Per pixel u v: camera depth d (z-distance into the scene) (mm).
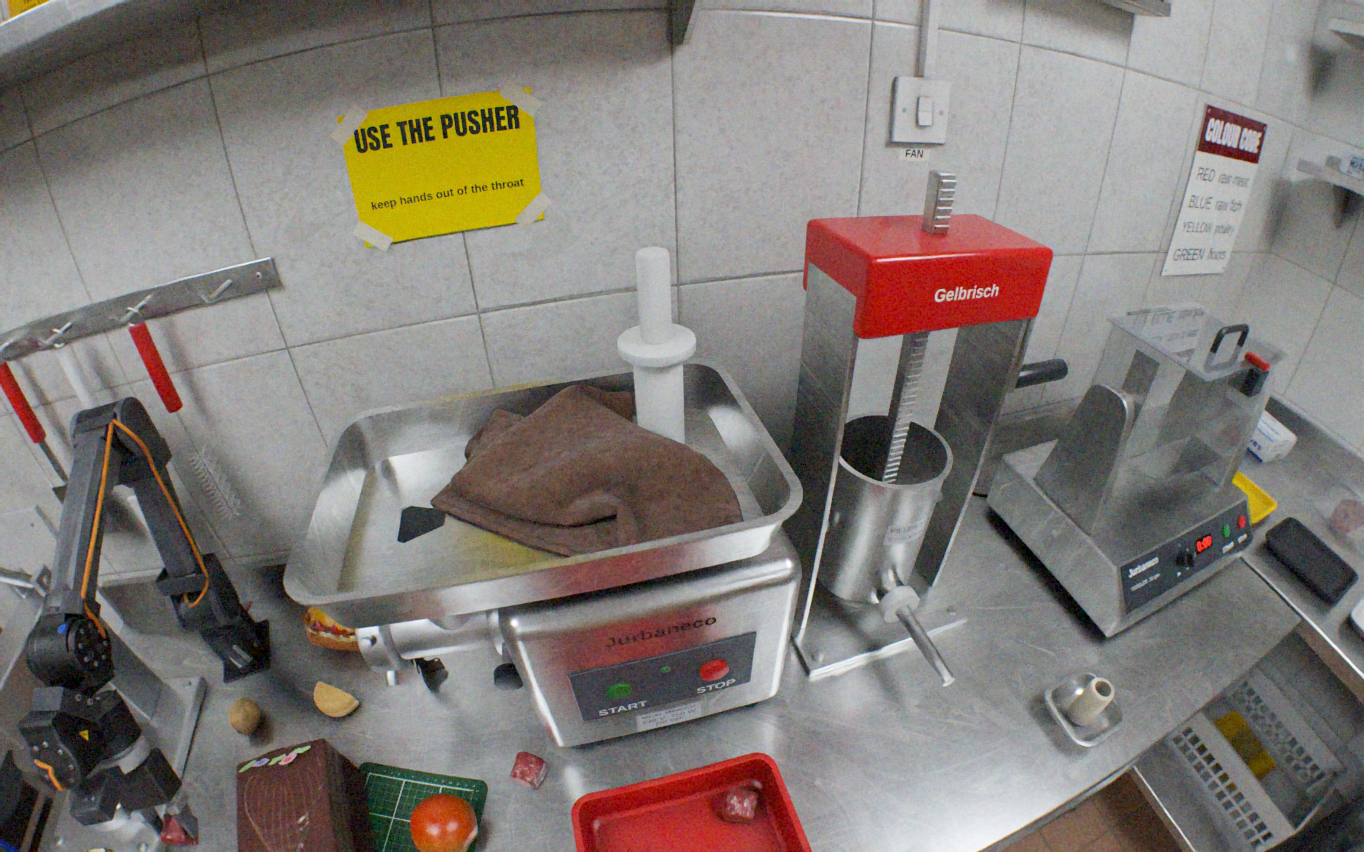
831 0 566
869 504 652
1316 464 986
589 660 509
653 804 570
